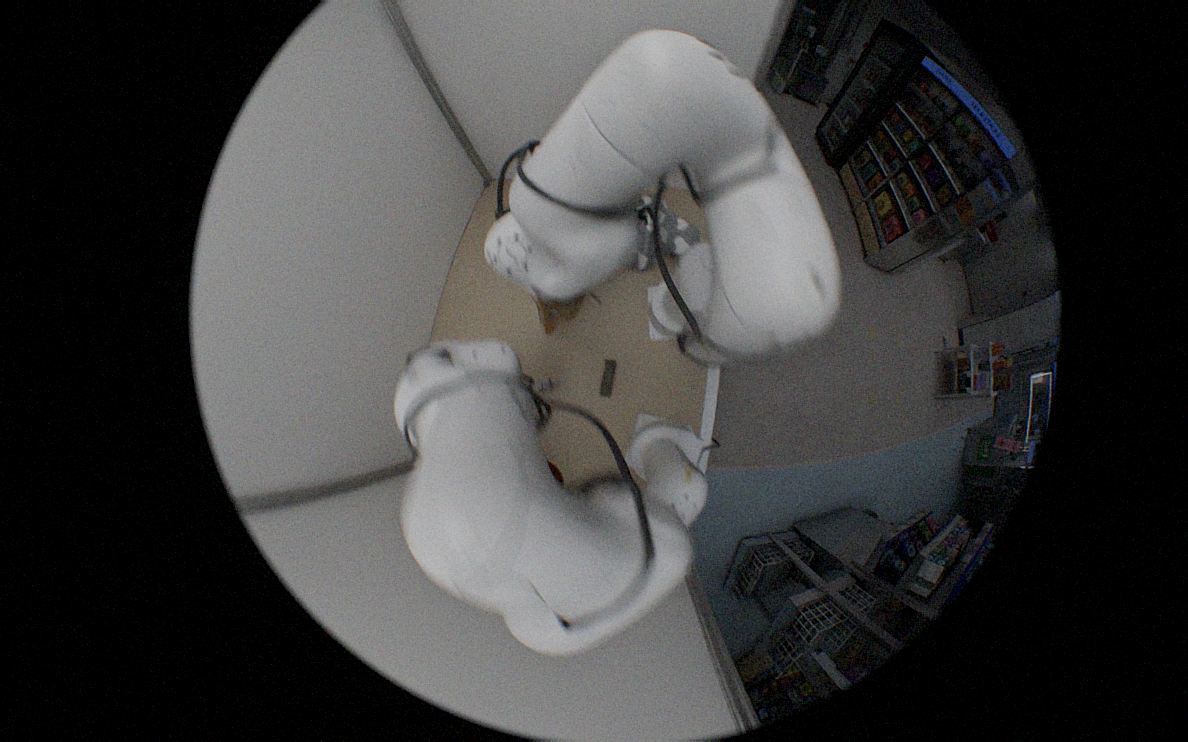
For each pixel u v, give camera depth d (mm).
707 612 184
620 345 567
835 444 1265
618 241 187
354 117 177
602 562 67
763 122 96
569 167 126
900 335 1455
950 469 937
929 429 1177
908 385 1330
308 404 184
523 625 64
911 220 1023
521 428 126
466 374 165
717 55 69
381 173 304
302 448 144
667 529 100
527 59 311
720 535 1145
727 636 795
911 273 1628
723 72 74
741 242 116
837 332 1475
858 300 1540
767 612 626
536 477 89
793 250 99
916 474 1062
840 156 1752
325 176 175
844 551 629
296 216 140
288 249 139
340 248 256
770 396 1378
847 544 679
